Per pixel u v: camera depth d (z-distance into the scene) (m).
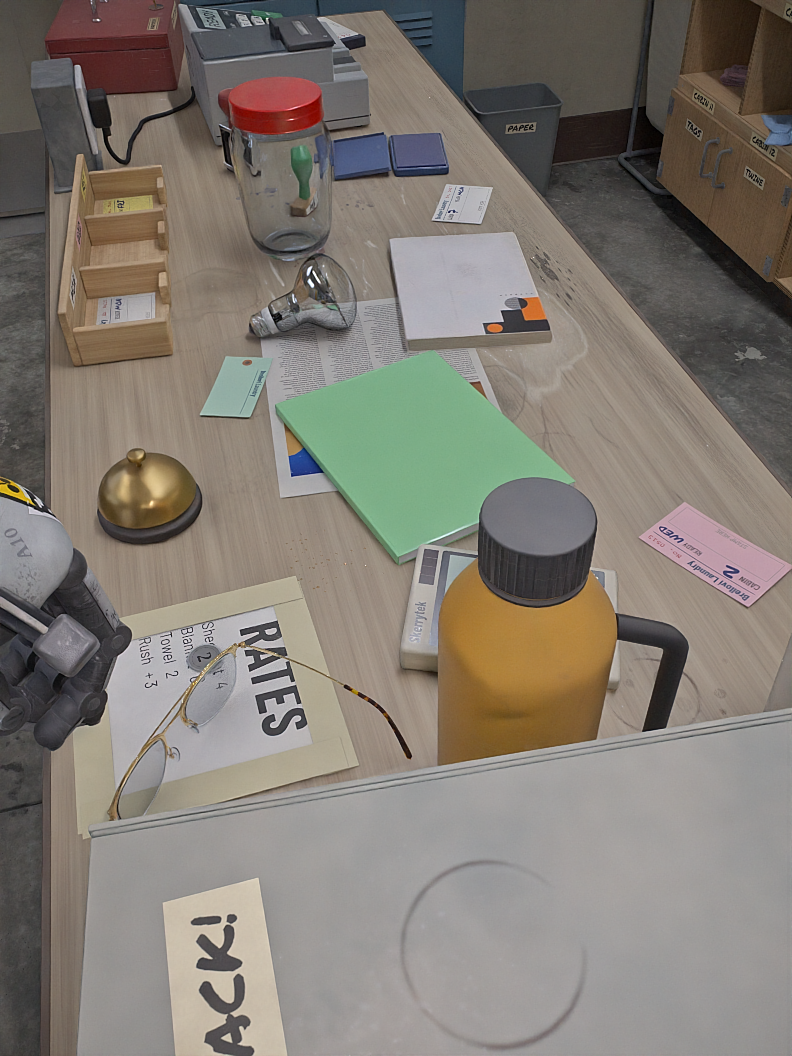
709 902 0.315
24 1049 1.354
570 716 0.427
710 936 0.307
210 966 0.302
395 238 1.089
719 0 2.743
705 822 0.335
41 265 2.979
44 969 0.527
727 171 2.698
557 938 0.308
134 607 0.716
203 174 1.263
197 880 0.325
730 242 2.752
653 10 3.144
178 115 1.411
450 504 0.773
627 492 0.795
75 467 0.836
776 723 0.364
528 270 1.034
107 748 0.626
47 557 0.402
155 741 0.582
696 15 2.755
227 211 1.184
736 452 0.829
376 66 1.541
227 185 1.237
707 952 0.304
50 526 0.409
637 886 0.319
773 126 2.547
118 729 0.637
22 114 3.003
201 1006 0.294
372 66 1.541
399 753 0.620
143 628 0.698
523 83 3.193
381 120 1.381
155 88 1.475
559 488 0.403
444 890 0.320
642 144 3.452
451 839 0.333
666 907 0.314
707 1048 0.284
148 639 0.692
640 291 2.785
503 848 0.330
